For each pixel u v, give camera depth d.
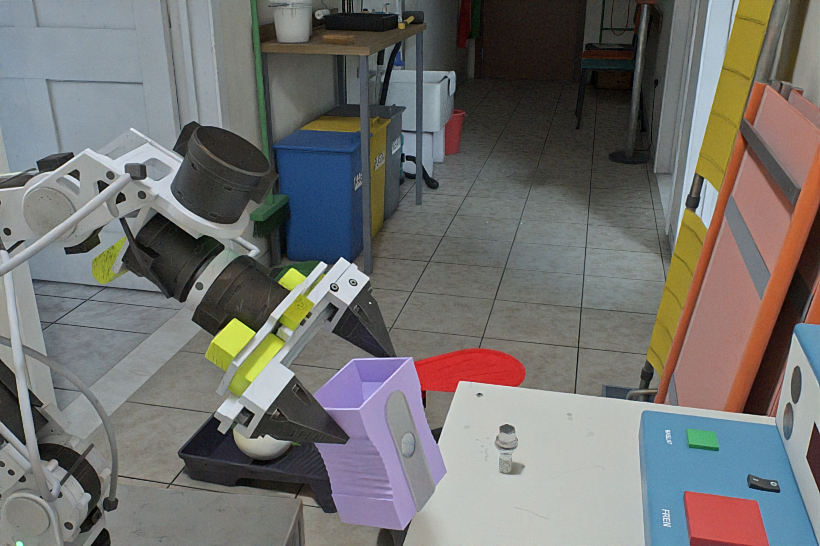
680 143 3.576
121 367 2.569
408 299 3.063
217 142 0.582
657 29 5.471
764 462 0.802
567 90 7.455
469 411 0.972
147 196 0.571
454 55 7.311
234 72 2.907
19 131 2.994
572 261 3.430
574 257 3.474
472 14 7.555
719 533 0.691
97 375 2.522
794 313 1.198
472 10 7.543
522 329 2.824
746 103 1.589
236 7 2.877
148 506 0.940
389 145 3.798
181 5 2.682
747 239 1.365
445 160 5.035
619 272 3.315
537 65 7.929
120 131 2.896
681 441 0.836
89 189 0.575
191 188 0.576
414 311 2.962
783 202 1.207
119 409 2.338
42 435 0.752
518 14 7.784
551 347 2.697
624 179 4.628
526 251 3.542
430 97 4.450
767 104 1.443
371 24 3.443
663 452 0.818
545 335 2.781
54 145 2.967
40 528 0.707
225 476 1.987
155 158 0.618
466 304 3.020
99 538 0.782
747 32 1.839
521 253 3.519
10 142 3.022
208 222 0.584
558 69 7.897
